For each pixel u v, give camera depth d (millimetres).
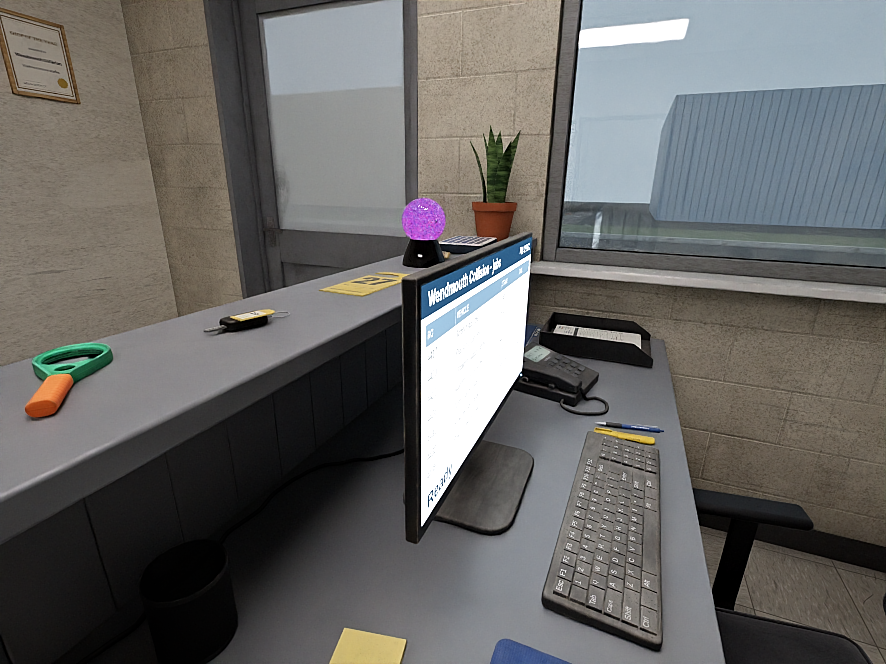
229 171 2107
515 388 1146
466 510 703
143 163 2258
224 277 2321
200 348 483
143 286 2343
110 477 308
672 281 1426
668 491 775
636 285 1564
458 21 1537
